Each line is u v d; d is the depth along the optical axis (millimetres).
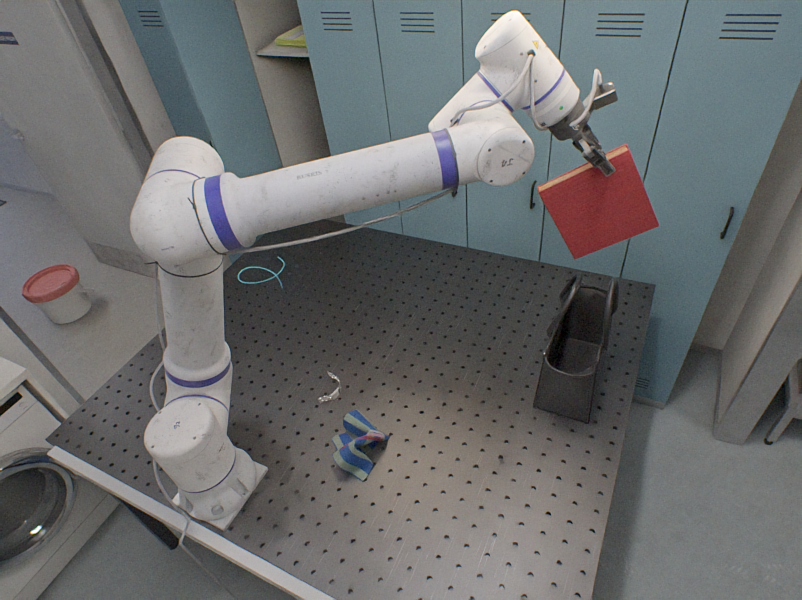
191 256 858
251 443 1471
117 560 2128
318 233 2211
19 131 3029
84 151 2863
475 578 1144
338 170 830
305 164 849
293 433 1480
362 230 2189
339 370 1633
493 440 1389
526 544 1184
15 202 4632
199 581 2028
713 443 2200
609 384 1477
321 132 2605
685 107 1474
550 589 1111
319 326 1790
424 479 1330
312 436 1465
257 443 1469
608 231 1140
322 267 2033
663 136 1552
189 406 1215
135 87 2541
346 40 1811
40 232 4185
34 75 2603
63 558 2102
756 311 2058
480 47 907
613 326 1635
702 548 1906
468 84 946
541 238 2003
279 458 1425
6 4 2342
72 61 2399
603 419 1397
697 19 1328
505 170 846
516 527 1215
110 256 3604
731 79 1381
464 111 887
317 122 2556
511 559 1164
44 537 1954
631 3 1369
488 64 909
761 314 1974
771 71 1331
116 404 1637
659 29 1379
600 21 1427
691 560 1881
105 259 3674
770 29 1276
